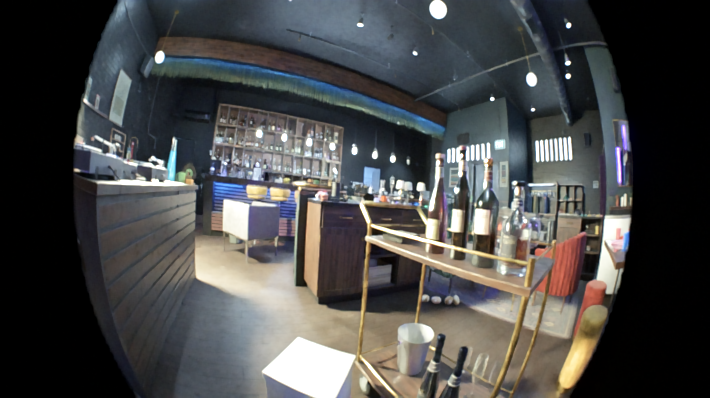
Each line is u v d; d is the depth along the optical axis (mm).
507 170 4753
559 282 1340
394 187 9348
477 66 3989
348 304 2116
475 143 5773
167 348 785
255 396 789
